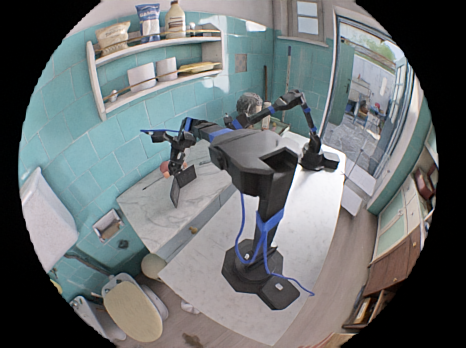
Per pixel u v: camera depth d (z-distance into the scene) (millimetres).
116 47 307
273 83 1465
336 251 1123
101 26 231
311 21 867
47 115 236
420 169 578
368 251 1003
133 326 394
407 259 320
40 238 183
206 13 551
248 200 674
